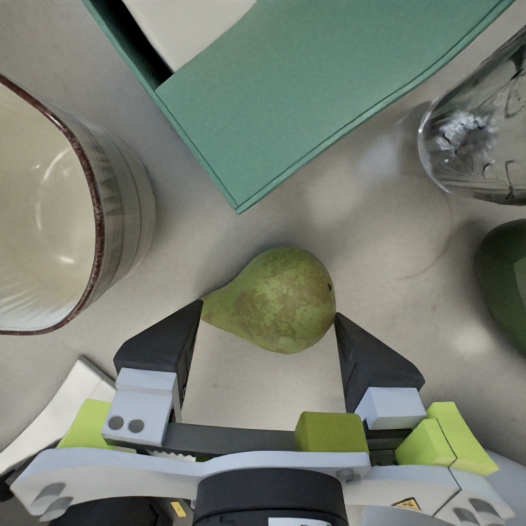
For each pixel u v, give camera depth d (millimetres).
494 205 175
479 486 99
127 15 143
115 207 119
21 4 159
